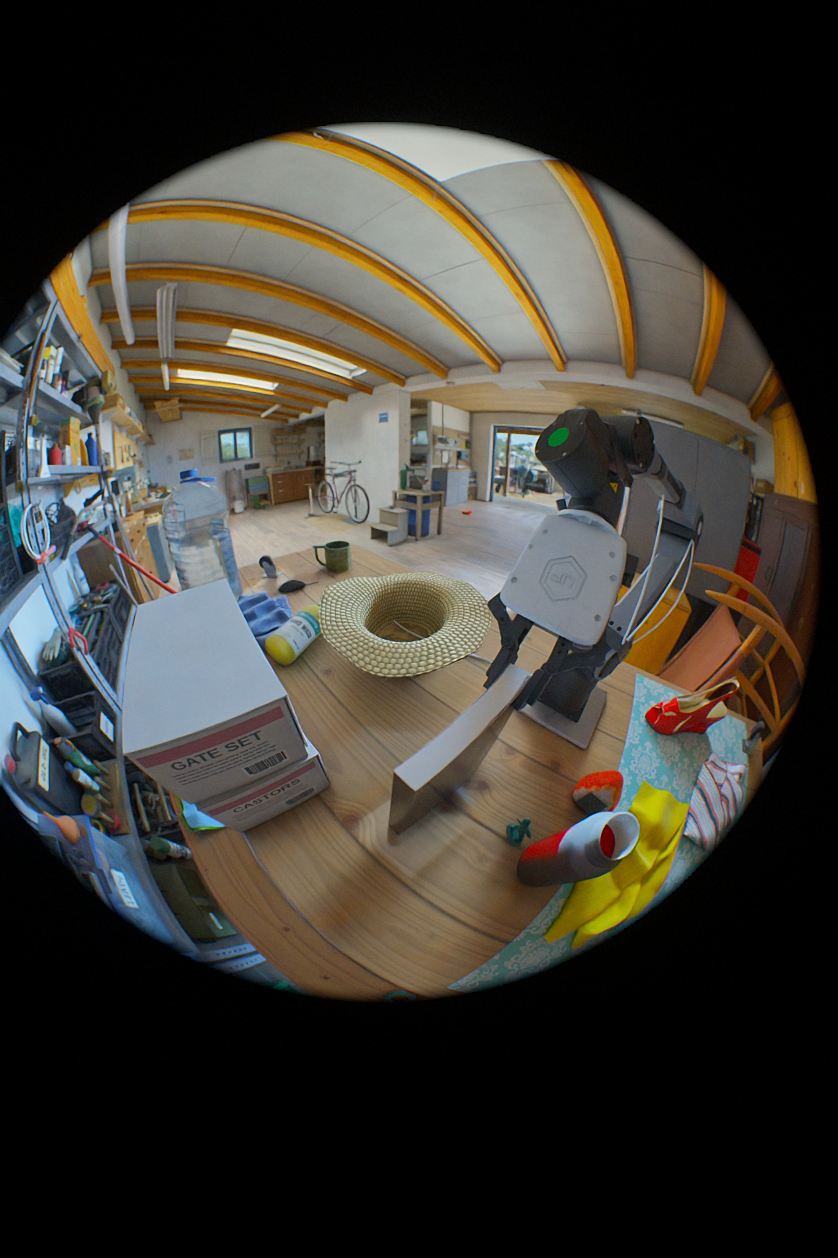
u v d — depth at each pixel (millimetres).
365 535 3798
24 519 207
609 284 441
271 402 4377
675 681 468
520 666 459
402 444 3544
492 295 1083
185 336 1581
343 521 4551
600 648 156
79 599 829
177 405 3192
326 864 153
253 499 5885
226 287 1013
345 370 3131
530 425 5073
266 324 1692
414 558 2993
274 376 3102
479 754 195
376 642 420
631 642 255
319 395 4109
